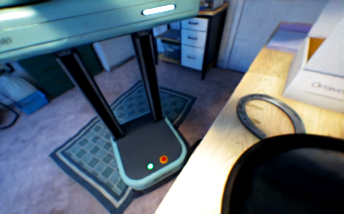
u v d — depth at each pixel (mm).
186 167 253
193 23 1496
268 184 160
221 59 2038
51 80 1768
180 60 1970
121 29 363
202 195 221
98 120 1541
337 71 265
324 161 159
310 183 141
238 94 379
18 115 1685
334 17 364
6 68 1712
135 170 864
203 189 227
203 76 1887
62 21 300
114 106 1681
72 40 330
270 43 543
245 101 345
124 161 911
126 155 939
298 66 334
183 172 248
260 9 1445
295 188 143
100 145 1313
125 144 1000
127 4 335
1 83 1739
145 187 860
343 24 214
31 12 274
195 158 264
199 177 240
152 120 1138
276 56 505
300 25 683
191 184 233
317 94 311
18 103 1717
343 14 354
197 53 1735
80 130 1461
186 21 1562
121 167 885
